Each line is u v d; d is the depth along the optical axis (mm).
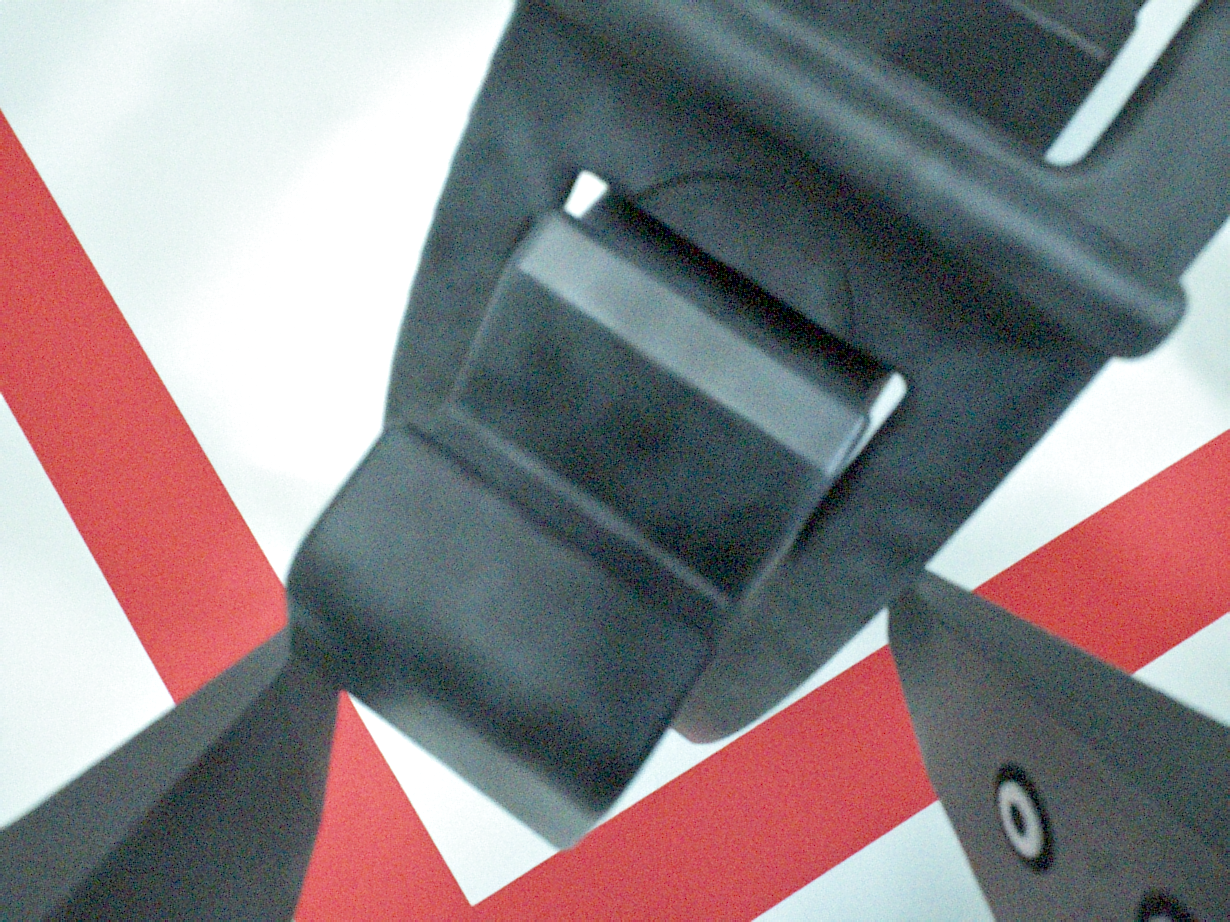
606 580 81
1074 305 71
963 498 87
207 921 82
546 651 80
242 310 294
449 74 306
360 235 297
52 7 312
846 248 83
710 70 74
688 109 83
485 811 269
